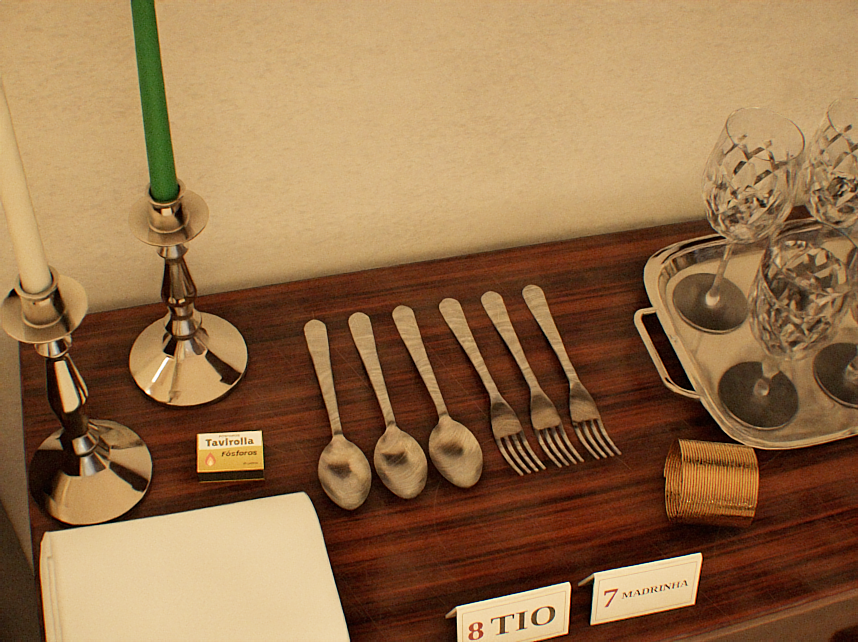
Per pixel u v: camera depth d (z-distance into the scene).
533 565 0.906
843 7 1.030
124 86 0.906
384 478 0.941
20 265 0.741
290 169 1.017
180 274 0.924
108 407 0.982
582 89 1.032
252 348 1.032
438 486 0.949
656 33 1.003
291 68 0.937
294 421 0.984
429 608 0.877
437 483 0.951
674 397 1.020
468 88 0.999
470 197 1.099
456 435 0.974
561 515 0.936
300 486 0.942
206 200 1.018
